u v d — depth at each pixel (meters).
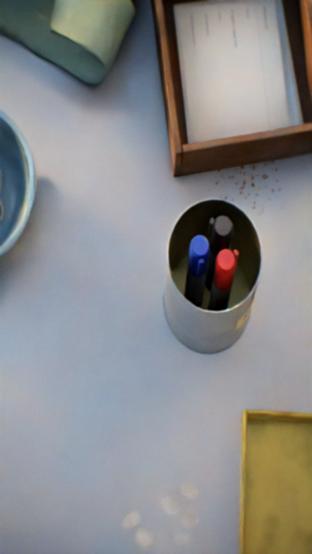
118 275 1.280
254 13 1.324
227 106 1.304
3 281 1.278
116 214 1.292
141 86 1.319
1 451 1.244
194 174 1.301
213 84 1.309
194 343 1.247
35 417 1.251
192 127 1.300
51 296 1.275
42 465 1.242
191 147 1.254
